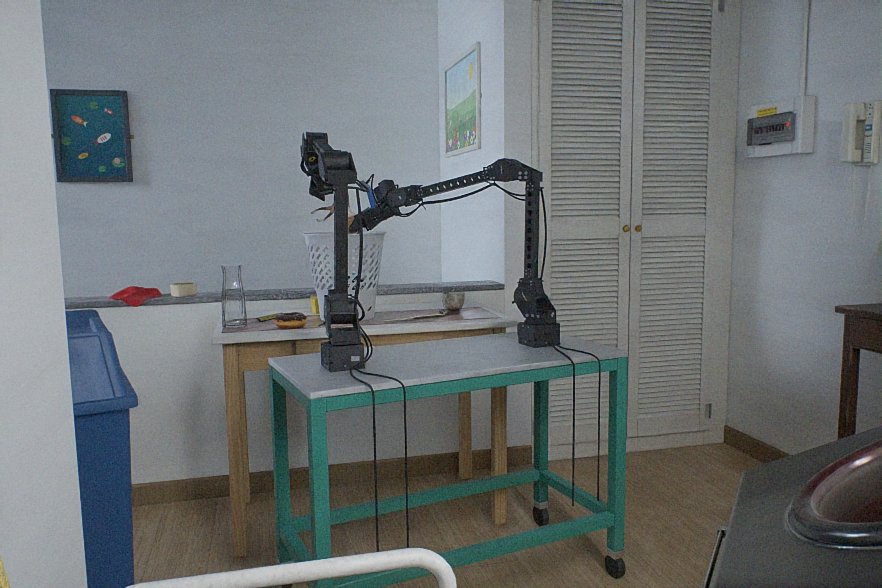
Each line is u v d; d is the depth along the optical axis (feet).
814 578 2.488
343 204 6.009
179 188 12.046
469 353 6.785
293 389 5.926
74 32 11.396
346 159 6.133
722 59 10.212
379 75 12.622
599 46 9.708
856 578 2.359
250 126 12.202
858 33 8.237
